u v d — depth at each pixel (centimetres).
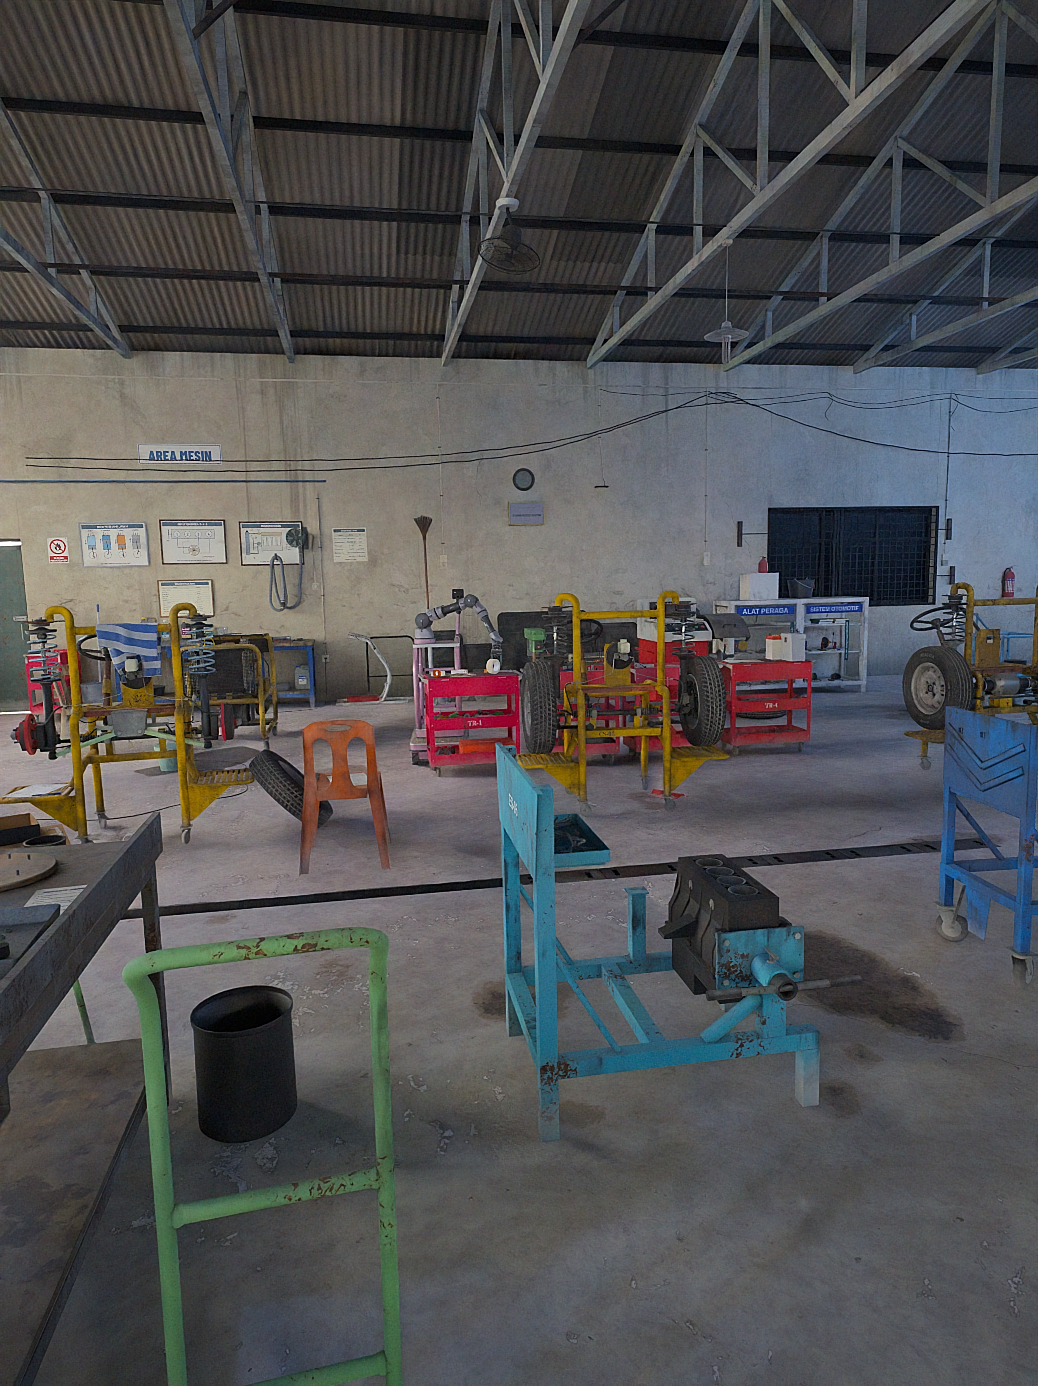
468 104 737.9
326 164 791.5
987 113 790.7
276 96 716.7
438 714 704.4
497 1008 319.9
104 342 1043.3
